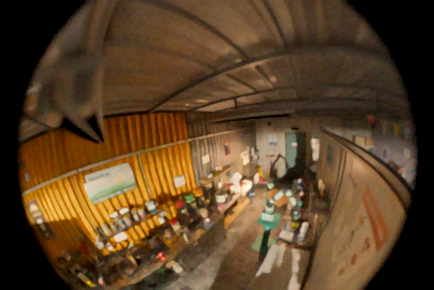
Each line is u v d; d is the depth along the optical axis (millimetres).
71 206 651
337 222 610
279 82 1034
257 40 417
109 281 516
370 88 397
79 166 841
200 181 2484
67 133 682
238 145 3839
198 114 2481
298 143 3973
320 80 793
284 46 412
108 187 1166
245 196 3537
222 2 183
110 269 721
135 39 277
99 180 1068
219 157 3102
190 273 1465
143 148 1627
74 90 52
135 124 1491
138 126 1522
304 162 3930
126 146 1414
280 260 979
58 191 511
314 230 1223
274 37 357
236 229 2630
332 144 1189
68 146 706
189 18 243
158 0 123
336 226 599
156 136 1791
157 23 236
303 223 1326
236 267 1583
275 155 4650
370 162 301
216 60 625
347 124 2512
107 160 1164
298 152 4044
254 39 411
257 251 1861
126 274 732
